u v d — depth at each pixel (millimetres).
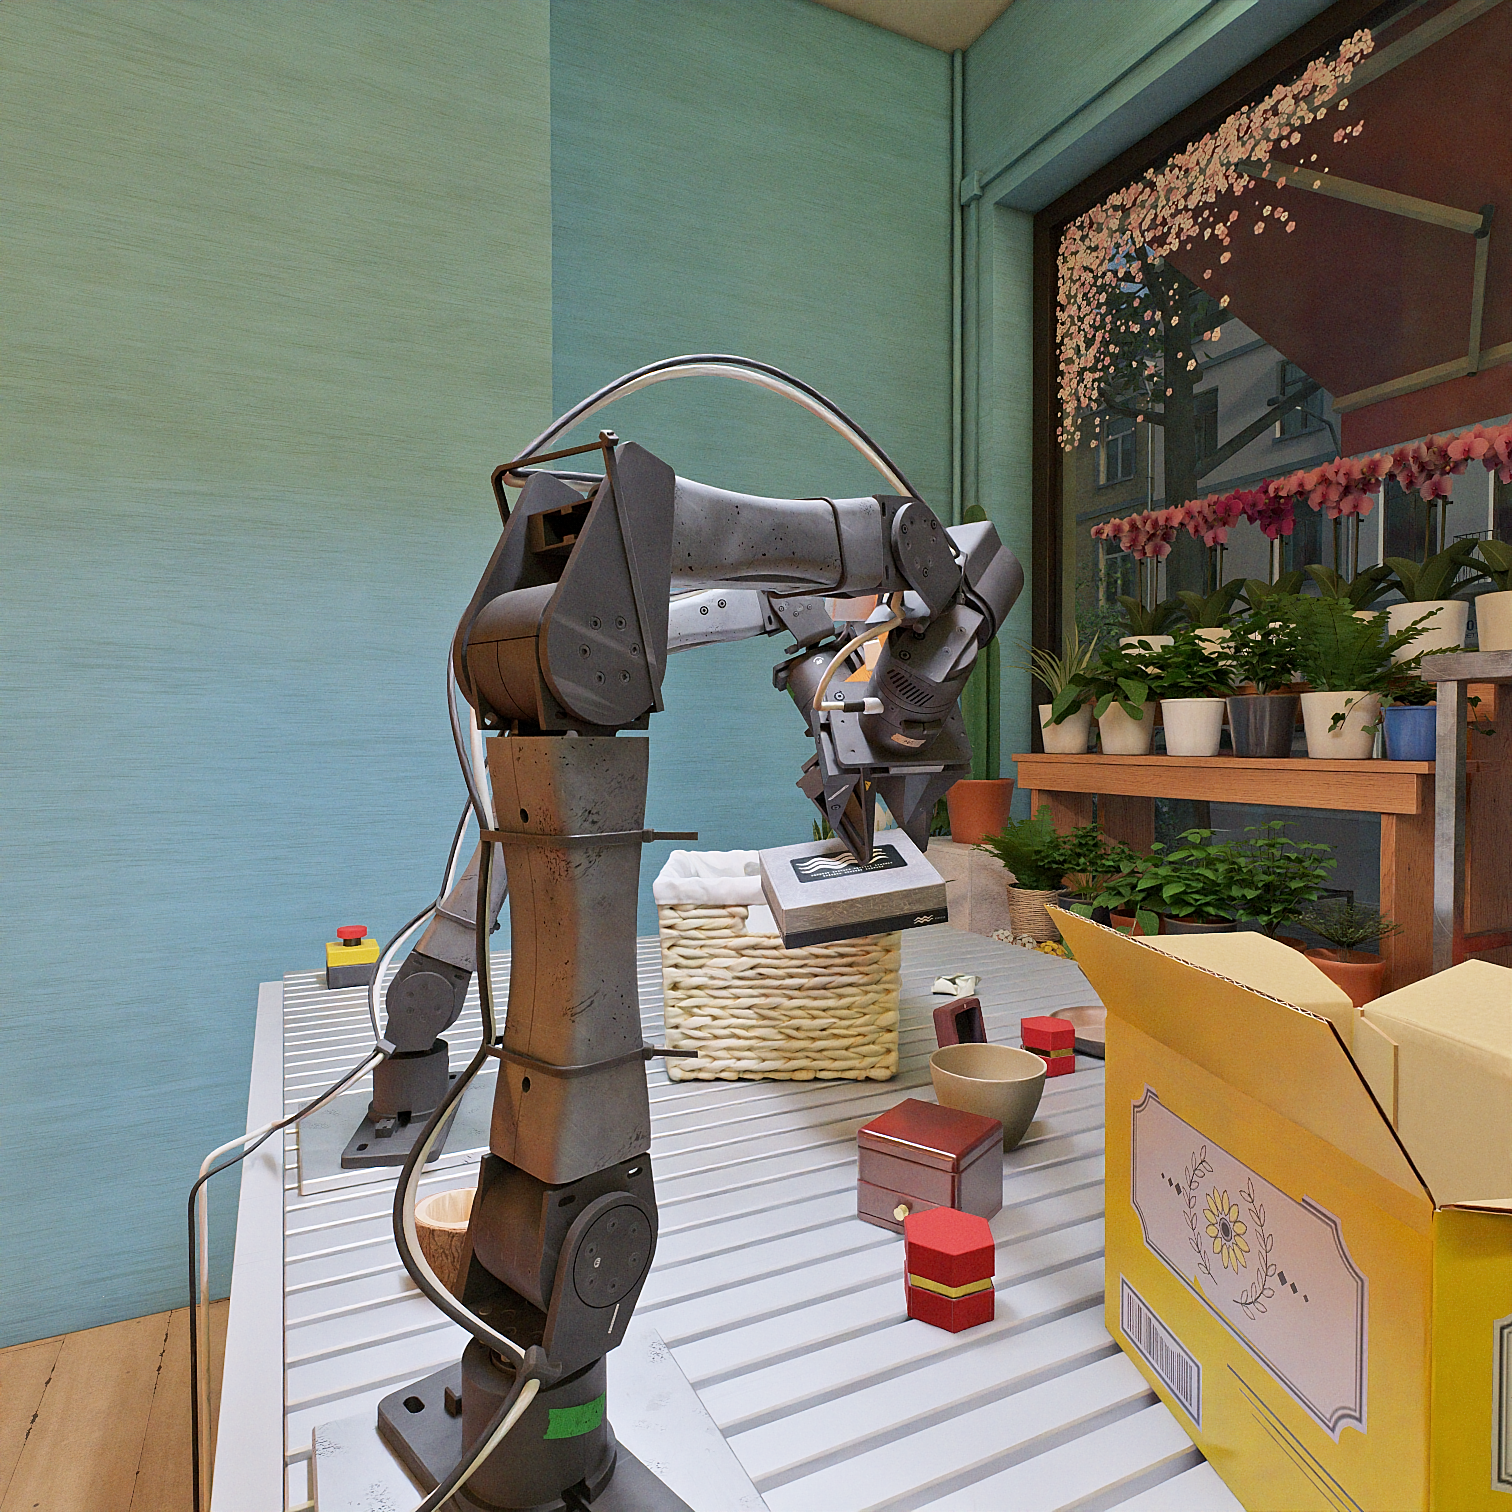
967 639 634
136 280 2063
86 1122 2055
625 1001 431
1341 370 3955
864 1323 580
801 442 3203
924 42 3376
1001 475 3334
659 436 2985
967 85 3410
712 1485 440
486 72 2371
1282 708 1918
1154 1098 516
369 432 2271
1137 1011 515
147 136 2067
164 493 2094
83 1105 2052
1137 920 1900
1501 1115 489
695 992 983
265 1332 577
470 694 444
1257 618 1981
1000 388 3324
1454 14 2375
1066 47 2977
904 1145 682
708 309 3048
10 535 1977
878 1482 456
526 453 472
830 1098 941
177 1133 2129
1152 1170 519
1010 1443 481
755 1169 787
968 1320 574
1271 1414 419
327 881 2251
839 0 3182
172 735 2109
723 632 885
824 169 3220
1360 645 1738
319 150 2212
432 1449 449
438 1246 610
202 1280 793
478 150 2366
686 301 3015
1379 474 1947
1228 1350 451
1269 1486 421
